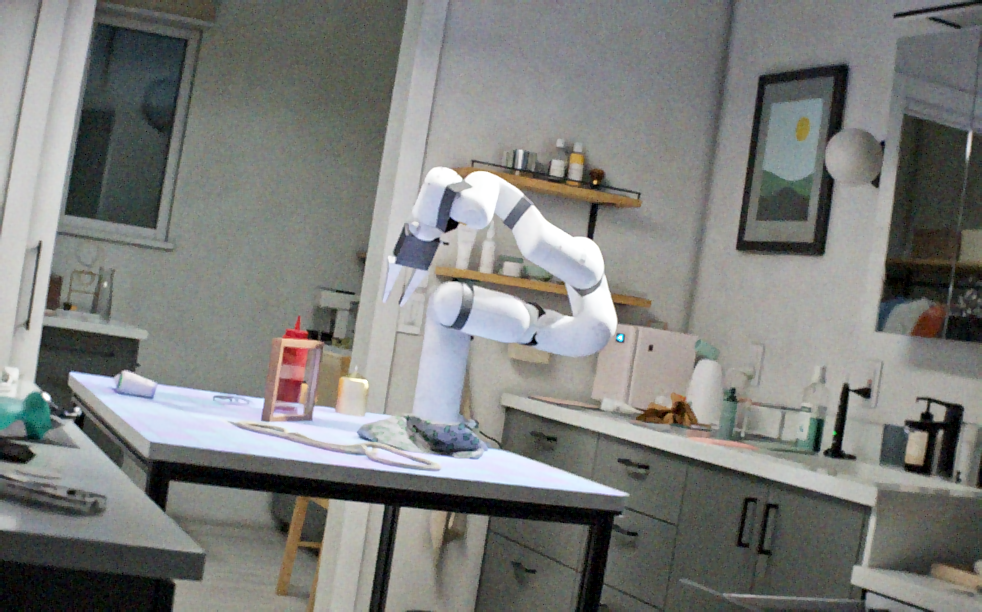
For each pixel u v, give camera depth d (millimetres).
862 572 2795
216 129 6834
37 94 3893
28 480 1572
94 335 5464
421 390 3179
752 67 4530
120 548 1405
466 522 4415
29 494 1522
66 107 3976
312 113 6999
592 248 3200
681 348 4370
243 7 6853
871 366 3783
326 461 2436
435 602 4389
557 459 4093
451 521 4286
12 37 3873
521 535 4224
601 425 3852
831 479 2936
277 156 6946
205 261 6841
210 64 6728
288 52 6943
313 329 7045
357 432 2950
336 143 7048
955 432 3321
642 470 3667
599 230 4535
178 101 6807
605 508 2595
